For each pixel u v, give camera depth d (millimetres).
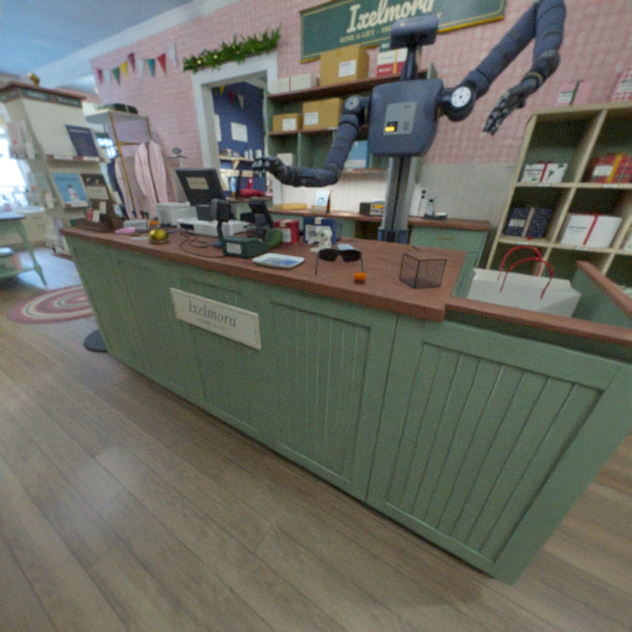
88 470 1217
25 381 1741
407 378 725
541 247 1947
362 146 2266
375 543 984
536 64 825
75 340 2184
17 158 1542
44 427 1423
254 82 4660
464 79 1059
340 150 1227
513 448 652
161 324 1324
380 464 901
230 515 1061
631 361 492
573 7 1572
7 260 3205
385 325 699
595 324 505
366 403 832
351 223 2359
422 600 852
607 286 693
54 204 1685
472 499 772
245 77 2795
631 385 491
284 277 794
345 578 897
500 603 848
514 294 814
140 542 979
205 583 882
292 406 1037
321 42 2255
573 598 860
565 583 892
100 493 1129
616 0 1493
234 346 1082
